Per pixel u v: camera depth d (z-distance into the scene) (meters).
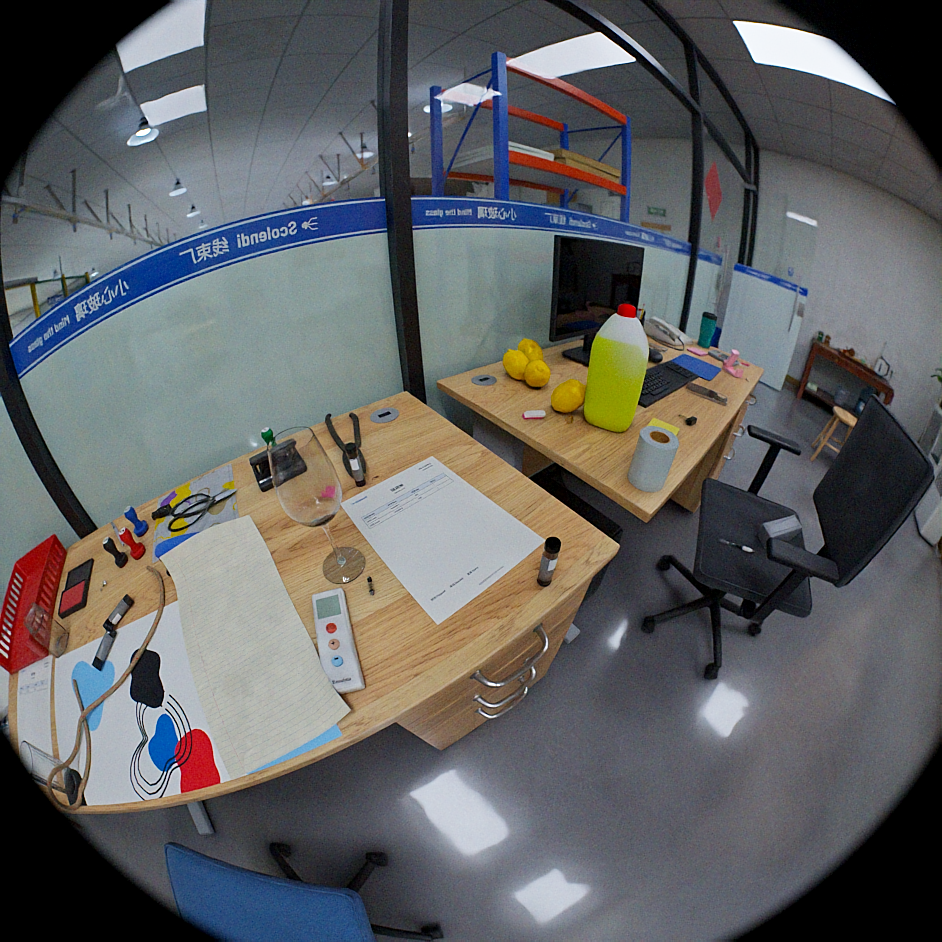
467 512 0.562
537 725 0.806
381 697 0.317
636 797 0.558
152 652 0.293
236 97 1.202
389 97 0.463
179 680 0.275
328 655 0.340
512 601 0.427
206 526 0.517
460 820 0.559
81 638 0.248
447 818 0.564
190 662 0.302
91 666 0.220
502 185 1.000
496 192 1.028
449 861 0.443
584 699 0.861
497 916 0.271
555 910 0.272
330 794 0.586
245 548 0.479
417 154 4.778
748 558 0.717
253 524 0.515
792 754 0.466
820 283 2.176
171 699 0.247
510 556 0.487
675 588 1.161
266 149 2.753
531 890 0.347
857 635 0.702
